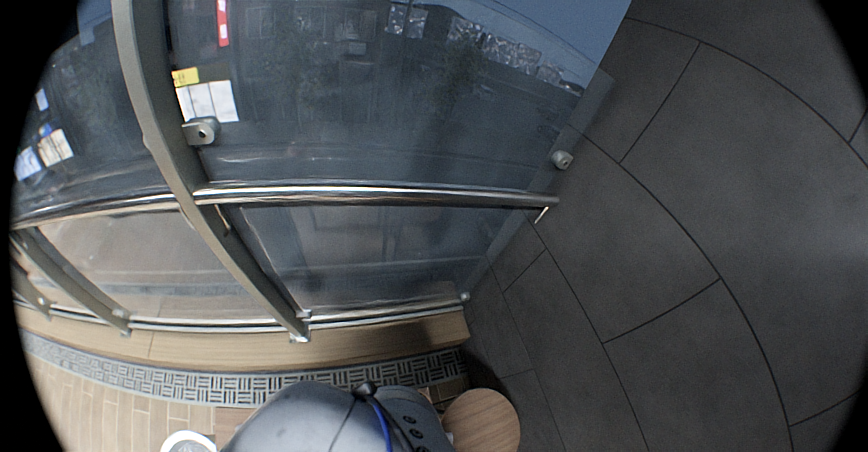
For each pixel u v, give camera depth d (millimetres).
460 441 575
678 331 284
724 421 160
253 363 717
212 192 272
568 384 521
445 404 995
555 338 579
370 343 950
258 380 792
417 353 1138
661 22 229
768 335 135
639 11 258
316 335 895
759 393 121
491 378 911
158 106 144
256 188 304
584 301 494
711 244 240
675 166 288
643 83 310
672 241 305
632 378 357
